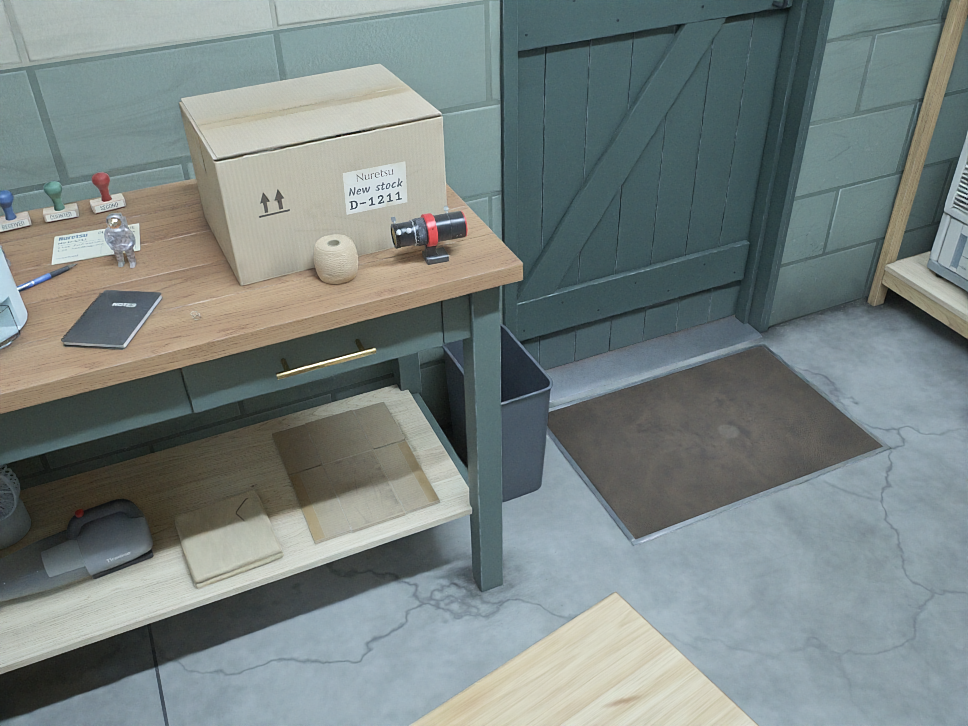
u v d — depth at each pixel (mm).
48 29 1587
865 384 2630
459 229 1514
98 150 1733
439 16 1869
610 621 1445
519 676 1368
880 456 2385
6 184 1698
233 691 1859
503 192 2164
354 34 1816
